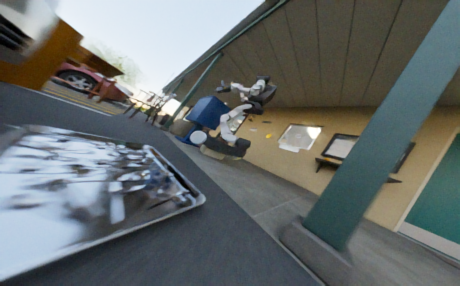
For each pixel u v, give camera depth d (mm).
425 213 1369
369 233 832
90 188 246
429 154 1473
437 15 948
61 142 374
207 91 4503
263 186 934
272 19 1421
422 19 994
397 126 308
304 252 287
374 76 1584
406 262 568
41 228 154
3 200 166
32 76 958
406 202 1410
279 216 494
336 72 1741
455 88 1359
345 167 333
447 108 1559
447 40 329
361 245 548
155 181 373
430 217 1339
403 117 310
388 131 314
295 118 2925
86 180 260
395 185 1518
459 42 313
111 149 472
